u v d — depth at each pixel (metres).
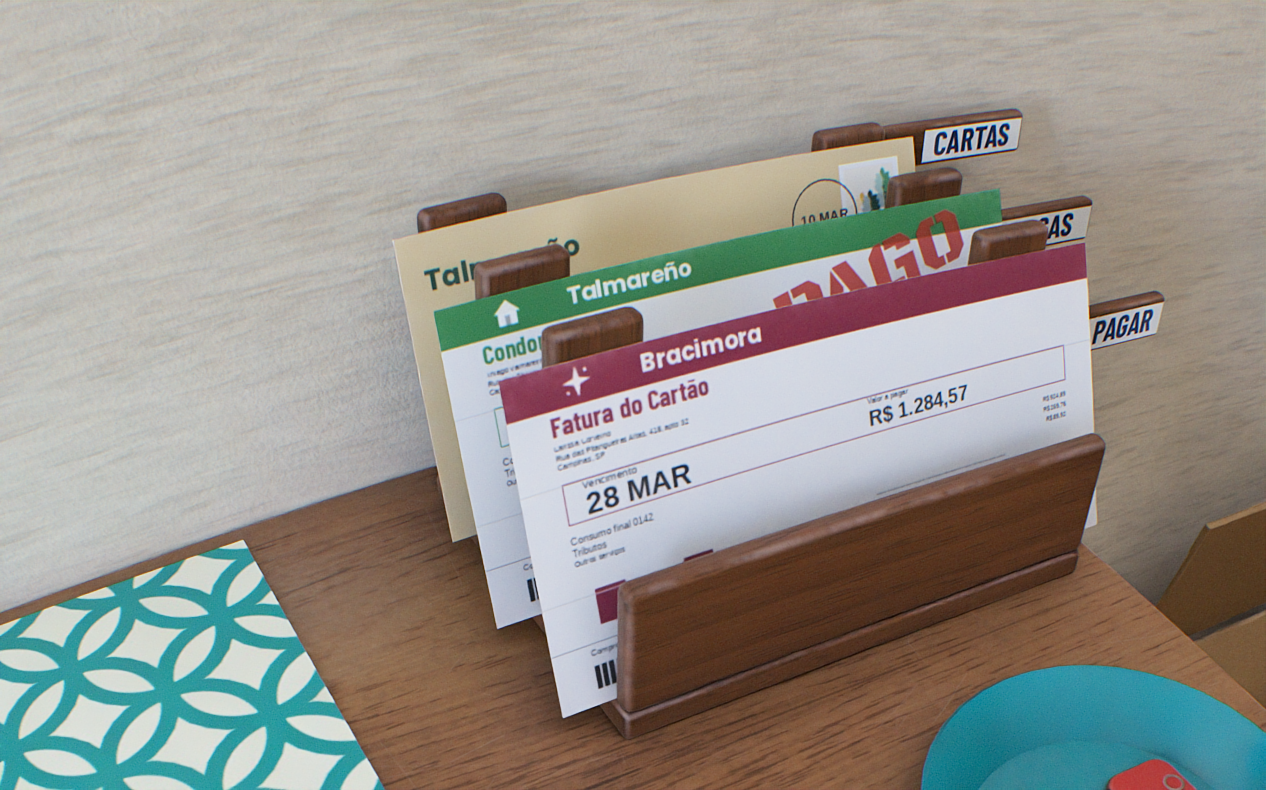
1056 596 0.459
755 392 0.390
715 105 0.453
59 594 0.458
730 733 0.416
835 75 0.465
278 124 0.387
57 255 0.381
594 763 0.408
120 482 0.446
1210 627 0.877
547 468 0.372
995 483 0.413
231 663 0.433
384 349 0.462
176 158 0.379
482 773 0.405
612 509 0.386
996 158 0.525
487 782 0.403
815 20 0.445
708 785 0.403
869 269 0.436
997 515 0.424
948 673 0.434
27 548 0.444
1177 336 0.657
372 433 0.483
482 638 0.442
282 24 0.365
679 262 0.407
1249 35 0.535
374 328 0.454
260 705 0.421
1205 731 0.397
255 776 0.402
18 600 0.456
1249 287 0.658
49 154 0.358
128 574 0.464
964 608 0.449
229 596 0.454
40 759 0.406
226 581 0.459
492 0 0.390
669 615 0.385
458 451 0.445
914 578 0.426
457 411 0.396
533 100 0.421
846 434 0.410
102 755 0.407
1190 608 0.762
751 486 0.403
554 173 0.444
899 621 0.437
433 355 0.427
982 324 0.415
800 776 0.405
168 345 0.421
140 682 0.428
